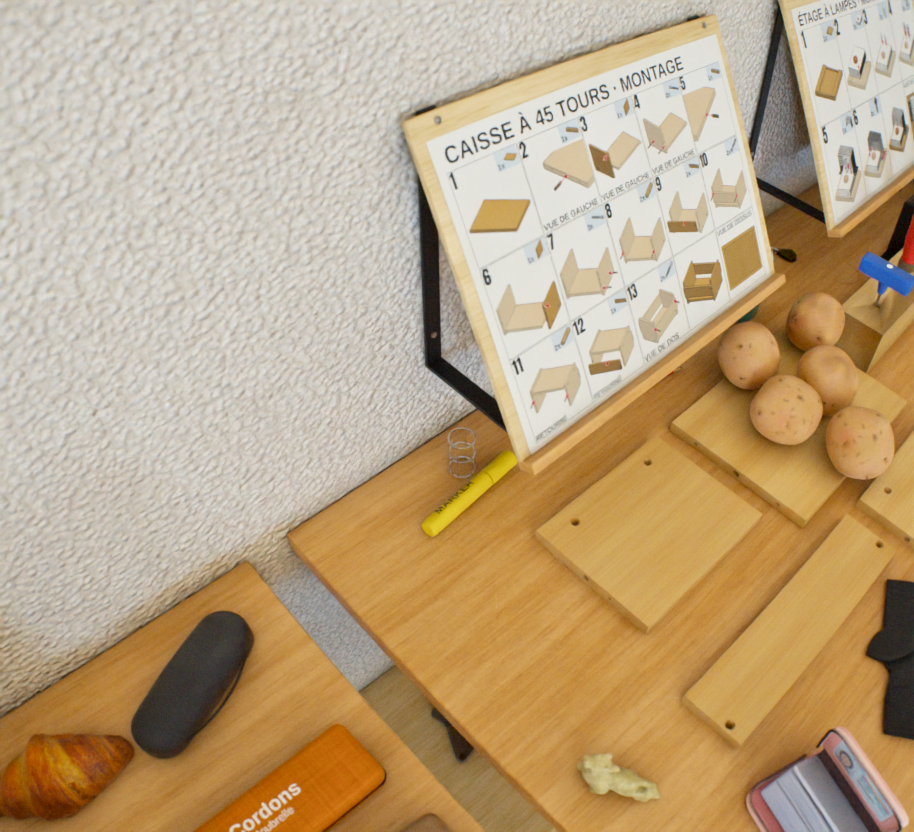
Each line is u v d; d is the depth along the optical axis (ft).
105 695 2.315
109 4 1.388
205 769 2.166
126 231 1.714
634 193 2.566
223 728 2.260
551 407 2.484
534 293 2.377
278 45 1.708
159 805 2.078
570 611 2.550
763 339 3.013
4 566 1.962
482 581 2.633
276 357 2.274
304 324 2.279
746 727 2.197
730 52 3.007
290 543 2.789
